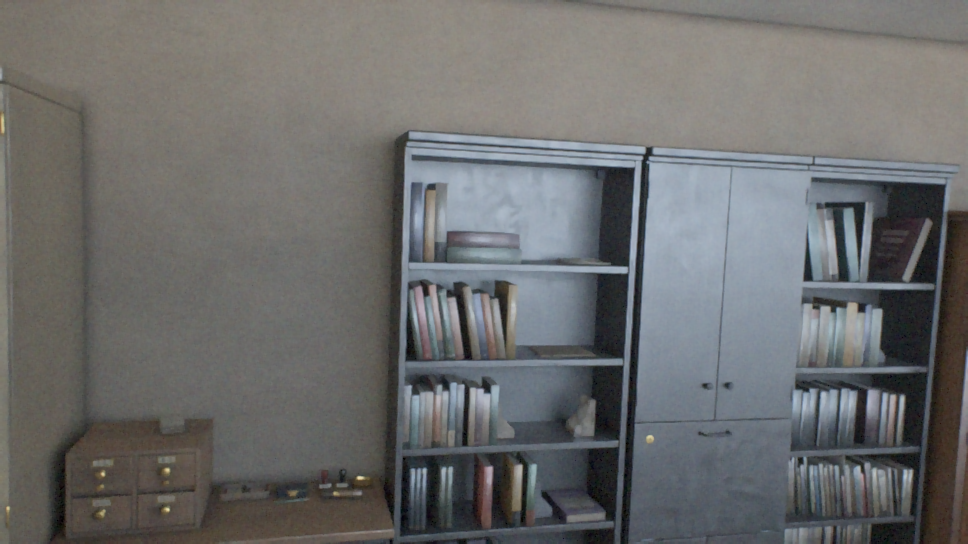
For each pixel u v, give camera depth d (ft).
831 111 9.661
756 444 8.630
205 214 7.893
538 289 8.800
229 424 8.159
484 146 7.530
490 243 7.761
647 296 8.109
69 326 7.188
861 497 9.270
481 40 8.446
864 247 8.887
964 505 9.122
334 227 8.236
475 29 8.417
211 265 7.956
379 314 8.453
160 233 7.803
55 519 6.937
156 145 7.714
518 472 8.072
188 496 7.018
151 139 7.697
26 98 6.014
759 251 8.400
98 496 6.850
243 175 7.950
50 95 6.567
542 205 8.713
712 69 9.190
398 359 7.603
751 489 8.670
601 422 8.785
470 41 8.416
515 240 7.825
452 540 7.988
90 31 7.472
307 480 8.430
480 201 8.523
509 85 8.575
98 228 7.655
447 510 7.981
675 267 8.160
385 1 8.144
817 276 8.753
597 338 8.945
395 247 8.027
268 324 8.160
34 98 6.187
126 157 7.656
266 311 8.142
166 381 7.957
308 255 8.195
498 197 8.571
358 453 8.546
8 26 7.298
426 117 8.373
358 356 8.439
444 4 8.305
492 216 8.575
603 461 8.710
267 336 8.170
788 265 8.510
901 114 9.925
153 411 7.954
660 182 8.018
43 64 7.399
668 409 8.304
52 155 6.632
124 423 7.672
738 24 9.218
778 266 8.479
